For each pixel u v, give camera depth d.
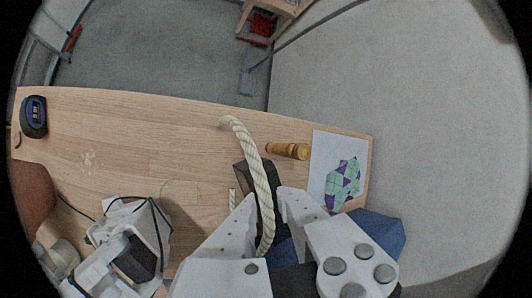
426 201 0.238
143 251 0.072
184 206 0.194
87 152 0.122
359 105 0.487
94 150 0.130
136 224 0.083
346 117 0.538
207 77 1.043
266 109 1.207
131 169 0.160
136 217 0.090
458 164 0.176
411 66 0.304
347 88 0.540
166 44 0.885
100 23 0.541
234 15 1.128
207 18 1.020
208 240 0.053
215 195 0.216
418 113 0.294
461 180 0.160
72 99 0.103
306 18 0.821
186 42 0.957
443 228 0.167
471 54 0.115
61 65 0.367
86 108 0.121
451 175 0.189
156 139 0.180
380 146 0.402
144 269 0.058
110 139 0.145
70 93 0.099
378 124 0.415
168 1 0.840
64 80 0.422
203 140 0.212
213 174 0.216
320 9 0.694
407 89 0.324
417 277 0.162
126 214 0.133
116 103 0.150
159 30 0.844
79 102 0.112
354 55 0.507
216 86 1.075
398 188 0.324
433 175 0.237
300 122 0.289
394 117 0.365
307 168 0.295
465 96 0.160
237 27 1.056
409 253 0.225
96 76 0.618
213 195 0.215
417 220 0.245
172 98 0.191
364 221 0.291
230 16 1.111
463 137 0.169
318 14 0.711
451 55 0.177
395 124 0.361
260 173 0.089
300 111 0.811
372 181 0.408
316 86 0.710
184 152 0.199
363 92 0.473
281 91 1.029
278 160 0.266
